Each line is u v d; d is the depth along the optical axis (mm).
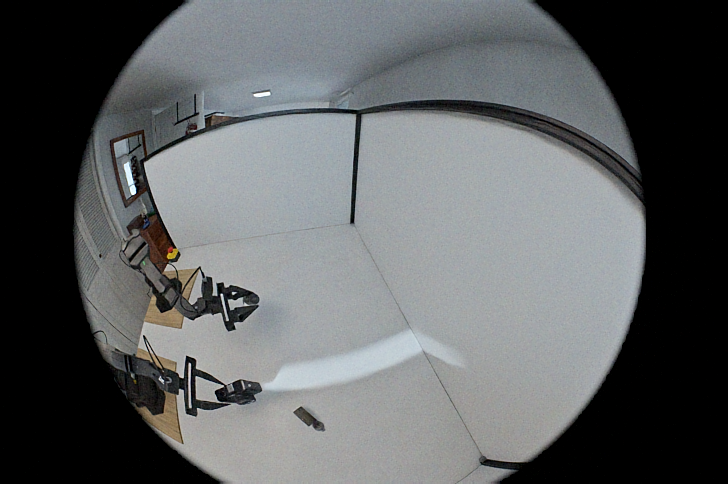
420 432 181
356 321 500
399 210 481
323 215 890
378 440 173
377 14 353
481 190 217
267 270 635
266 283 580
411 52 786
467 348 247
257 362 325
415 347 422
